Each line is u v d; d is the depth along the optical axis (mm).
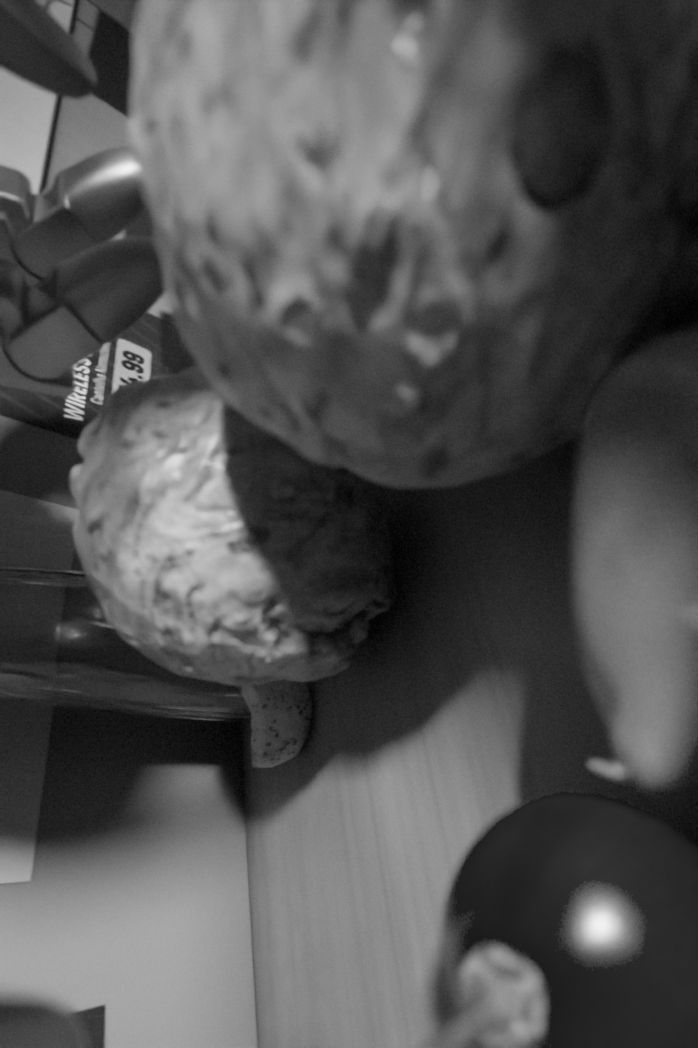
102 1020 272
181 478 152
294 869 287
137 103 90
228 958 316
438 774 192
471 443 108
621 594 84
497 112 71
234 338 98
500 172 75
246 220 81
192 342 110
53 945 274
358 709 245
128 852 311
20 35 132
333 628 191
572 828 87
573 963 74
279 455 159
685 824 119
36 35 133
